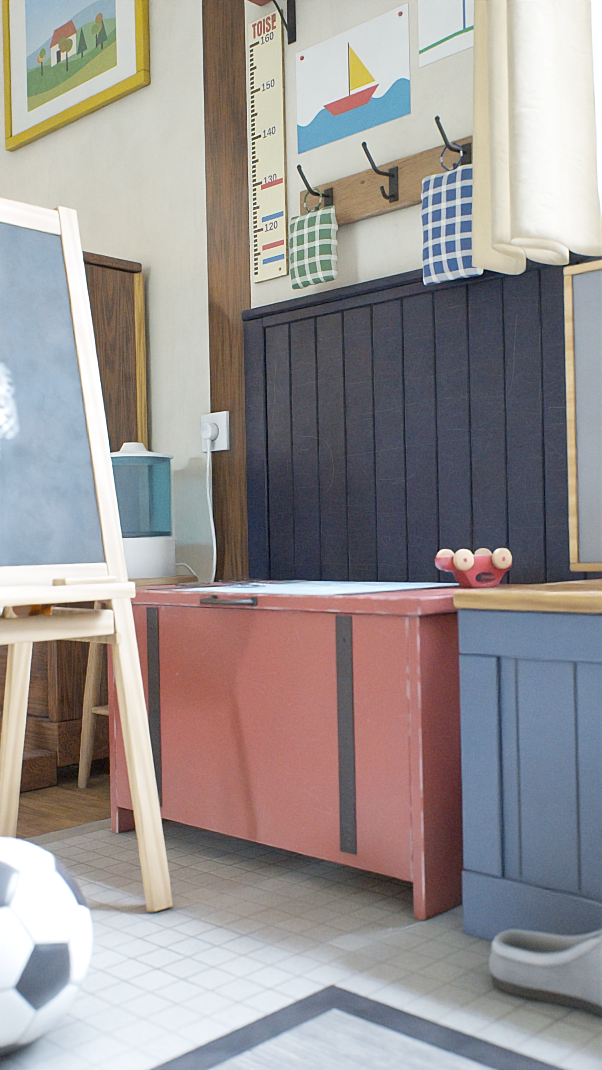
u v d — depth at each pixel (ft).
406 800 4.986
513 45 5.347
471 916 4.729
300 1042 3.727
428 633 4.978
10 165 9.922
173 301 8.344
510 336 6.170
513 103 5.346
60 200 9.377
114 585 5.034
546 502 6.024
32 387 5.222
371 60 6.937
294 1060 3.599
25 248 5.364
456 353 6.430
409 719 4.974
